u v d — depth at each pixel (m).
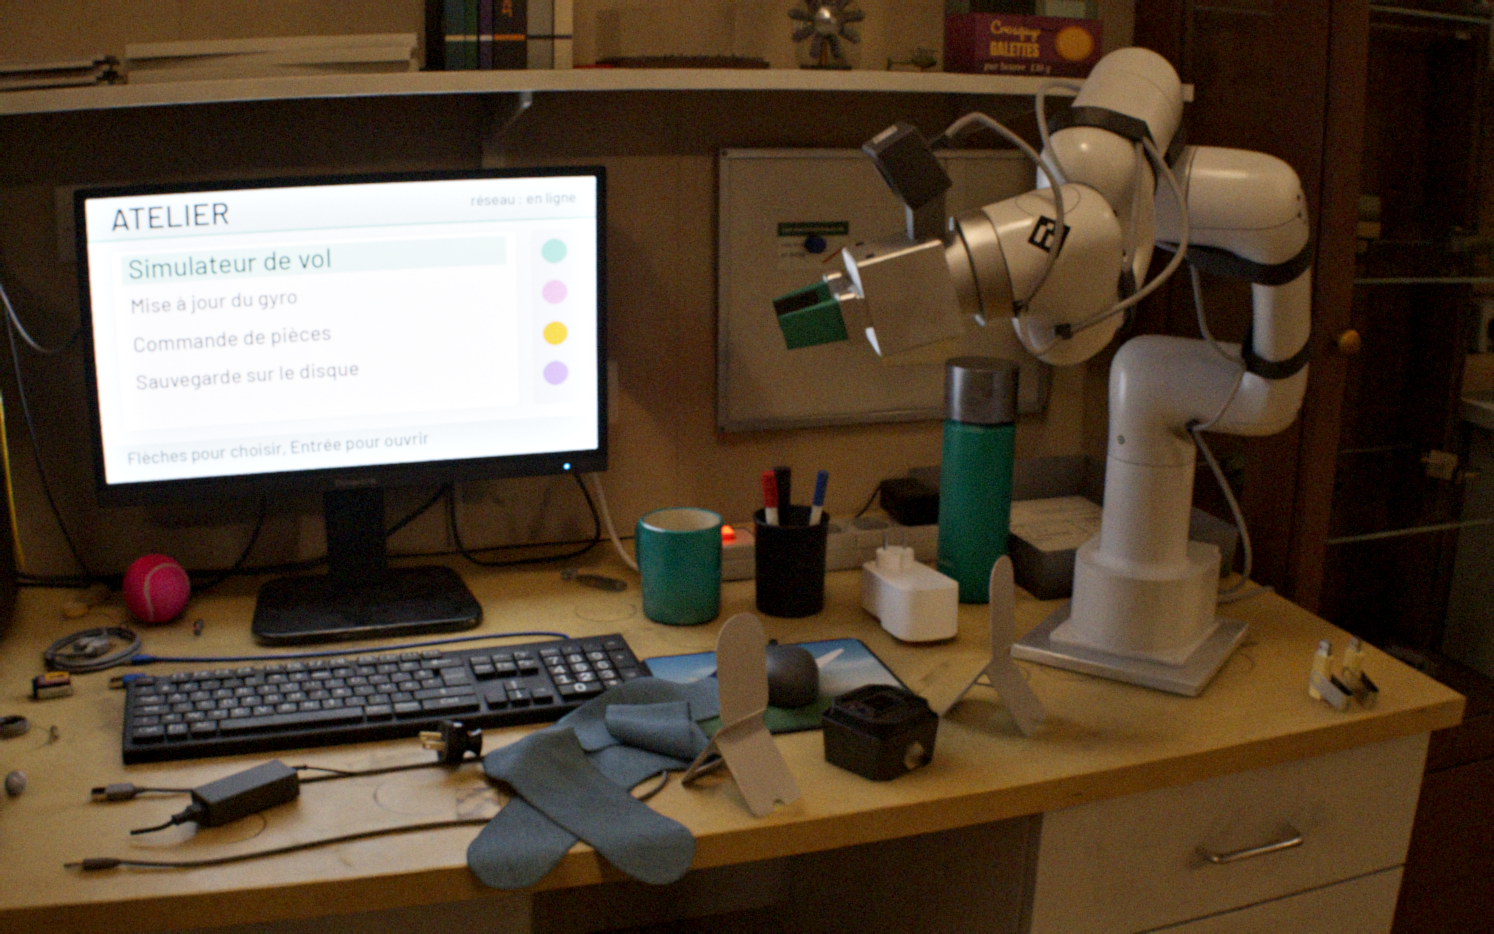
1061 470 1.866
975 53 1.482
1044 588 1.514
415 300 1.412
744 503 1.781
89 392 1.337
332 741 1.175
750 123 1.667
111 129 1.457
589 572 1.594
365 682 1.248
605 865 1.036
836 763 1.161
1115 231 0.974
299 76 1.291
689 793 1.115
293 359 1.390
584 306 1.465
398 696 1.226
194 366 1.362
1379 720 1.238
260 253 1.355
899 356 1.783
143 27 1.441
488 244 1.420
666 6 1.604
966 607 1.503
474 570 1.594
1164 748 1.186
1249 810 1.245
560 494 1.709
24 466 1.512
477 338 1.440
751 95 1.659
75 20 1.416
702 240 1.685
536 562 1.619
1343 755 1.266
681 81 1.374
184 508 1.579
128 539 1.568
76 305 1.490
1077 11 1.633
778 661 1.265
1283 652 1.380
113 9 1.426
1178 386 1.284
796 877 1.756
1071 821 1.184
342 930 1.620
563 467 1.500
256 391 1.386
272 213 1.349
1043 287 0.977
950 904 1.344
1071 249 0.965
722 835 1.059
